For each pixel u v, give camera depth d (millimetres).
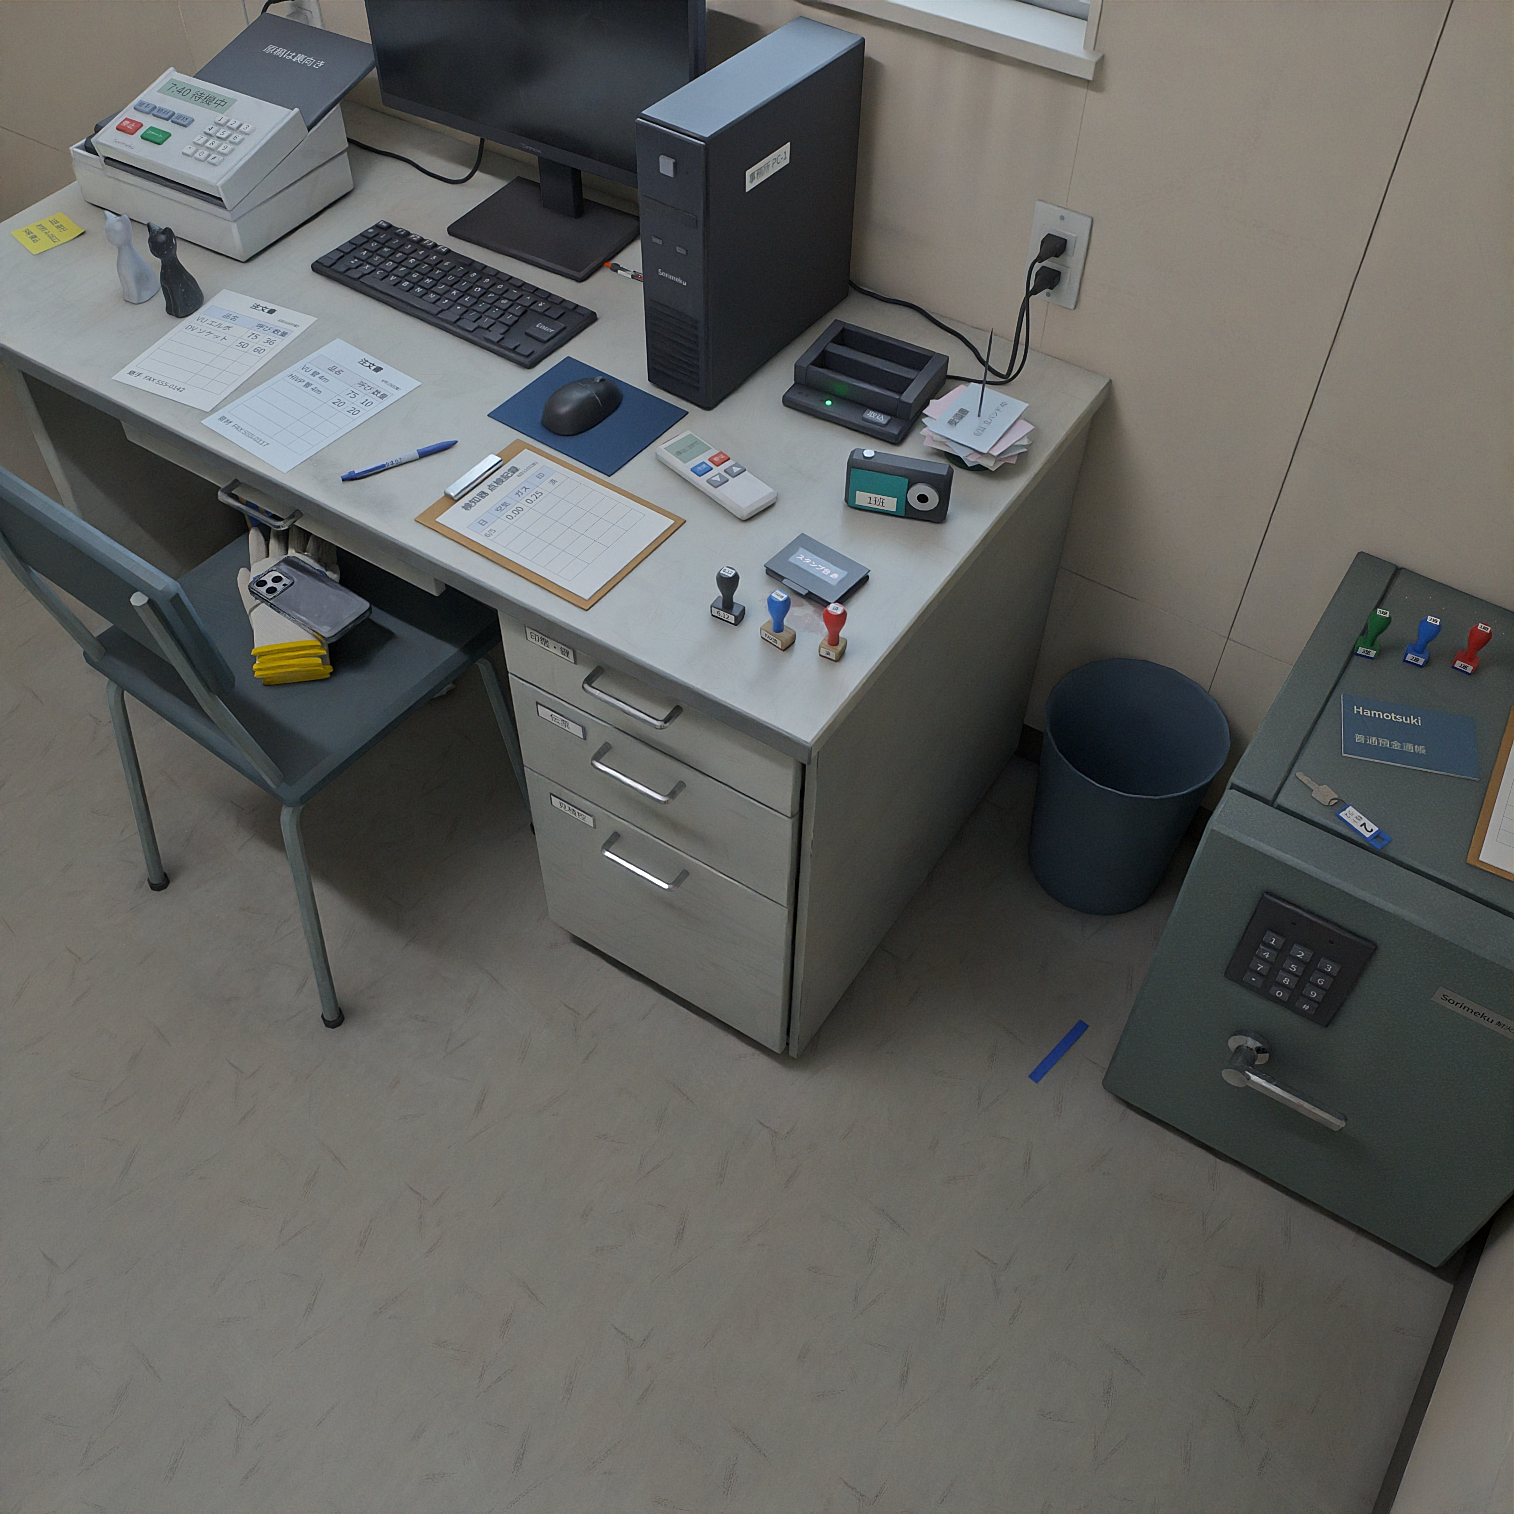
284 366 1779
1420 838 1480
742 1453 1685
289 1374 1730
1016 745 2292
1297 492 1756
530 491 1633
